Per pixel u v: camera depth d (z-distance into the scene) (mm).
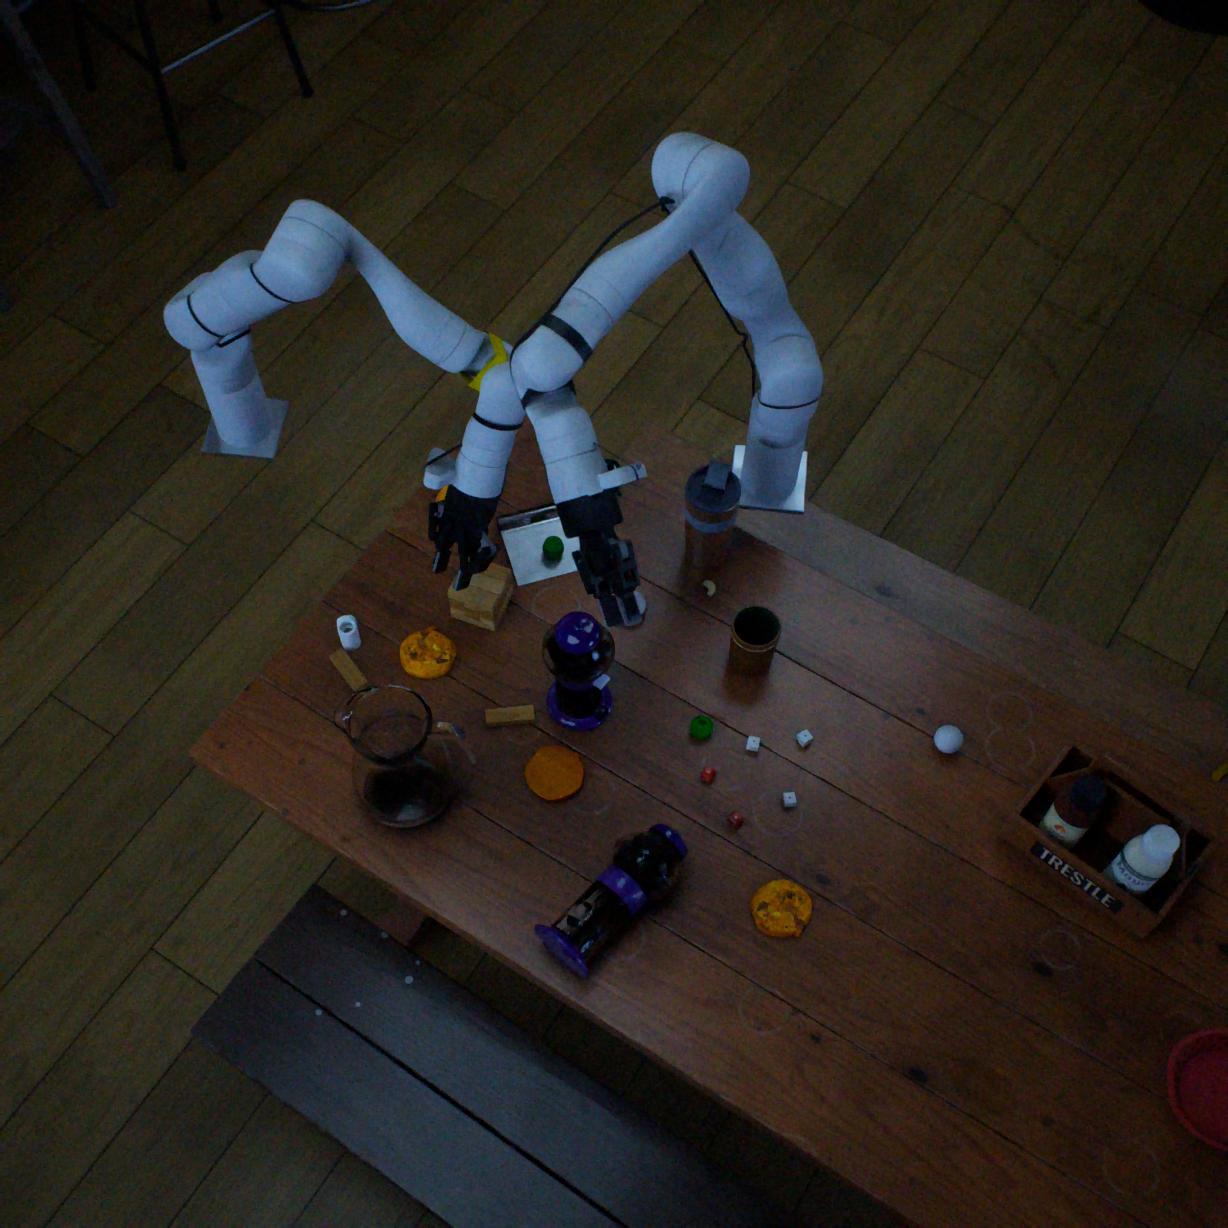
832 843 2154
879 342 3584
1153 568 3277
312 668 2285
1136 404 3500
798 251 3726
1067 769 2198
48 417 3446
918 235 3757
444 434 3434
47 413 3451
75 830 2947
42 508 3321
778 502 2431
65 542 3278
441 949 2836
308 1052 2295
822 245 3737
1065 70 4063
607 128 3933
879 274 3691
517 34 4110
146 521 3307
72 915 2861
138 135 3900
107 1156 2645
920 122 3957
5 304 3582
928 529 3320
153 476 3367
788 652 2308
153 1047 2740
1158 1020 2033
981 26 4148
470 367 2036
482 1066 2287
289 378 3510
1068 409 3491
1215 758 2557
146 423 3440
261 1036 2306
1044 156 3900
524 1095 2267
